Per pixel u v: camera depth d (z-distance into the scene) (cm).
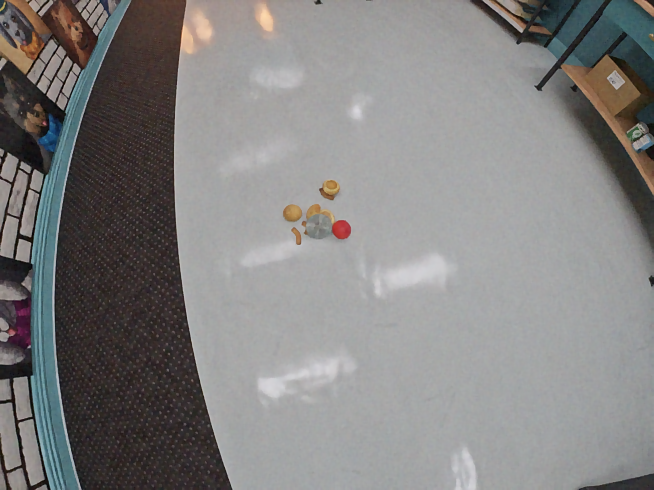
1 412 45.2
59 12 88.6
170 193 97.8
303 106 112.7
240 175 100.4
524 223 95.1
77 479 59.4
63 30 94.5
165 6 162.1
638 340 77.3
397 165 102.3
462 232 93.4
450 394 75.2
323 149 104.4
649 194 104.4
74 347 76.7
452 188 99.4
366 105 113.3
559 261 89.9
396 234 92.8
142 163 103.1
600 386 72.4
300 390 76.2
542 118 117.2
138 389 73.7
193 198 97.2
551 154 108.4
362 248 91.1
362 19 142.8
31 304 70.8
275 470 67.4
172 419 71.1
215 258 89.5
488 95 120.1
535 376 75.8
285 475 67.0
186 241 91.5
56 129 95.7
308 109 112.0
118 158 104.7
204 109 113.3
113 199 97.3
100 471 62.1
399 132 108.2
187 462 66.6
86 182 100.8
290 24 139.7
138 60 132.6
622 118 92.5
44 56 84.6
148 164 102.8
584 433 66.8
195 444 68.9
